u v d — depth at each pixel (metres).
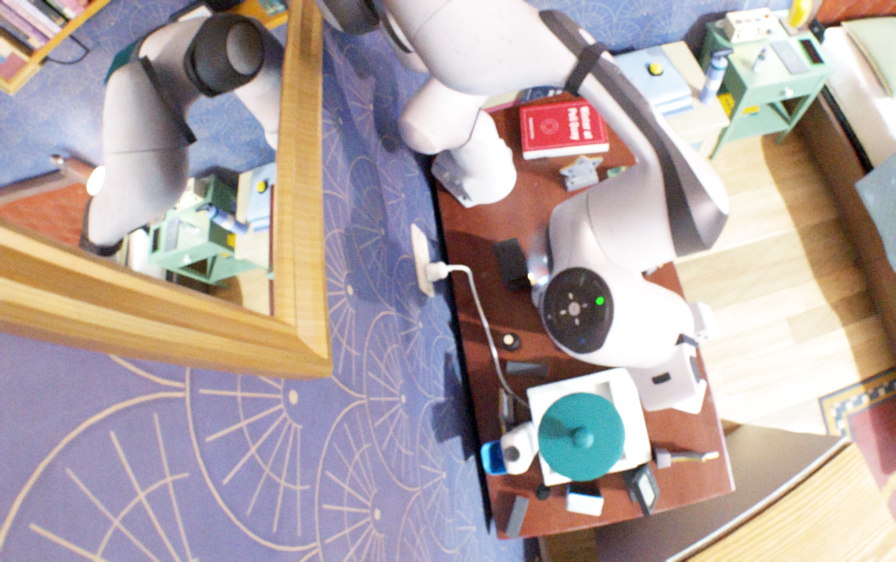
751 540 0.795
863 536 0.701
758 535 0.794
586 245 0.365
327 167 0.536
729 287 1.710
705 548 0.830
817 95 1.535
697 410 0.748
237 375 0.288
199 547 0.201
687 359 0.385
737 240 1.764
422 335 0.754
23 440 0.128
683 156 0.323
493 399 0.891
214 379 0.264
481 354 0.930
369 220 0.641
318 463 0.352
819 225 1.668
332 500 0.352
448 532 0.603
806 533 0.756
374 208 0.675
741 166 1.863
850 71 1.316
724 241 1.779
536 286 0.887
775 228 1.728
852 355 1.452
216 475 0.237
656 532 1.053
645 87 1.470
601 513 0.757
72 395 0.160
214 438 0.247
